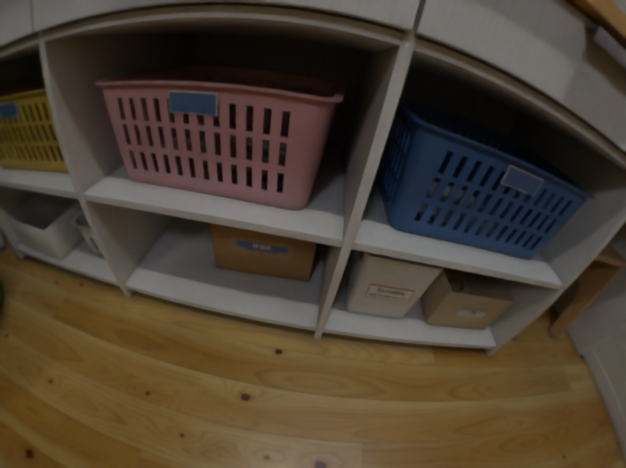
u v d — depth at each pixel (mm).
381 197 608
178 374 524
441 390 623
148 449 381
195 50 654
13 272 540
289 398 549
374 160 347
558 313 952
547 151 590
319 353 655
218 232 635
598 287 666
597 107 228
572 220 495
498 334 704
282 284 734
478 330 735
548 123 471
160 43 489
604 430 518
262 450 447
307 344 668
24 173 414
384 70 322
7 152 377
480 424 553
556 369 716
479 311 665
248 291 689
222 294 662
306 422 513
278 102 344
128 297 635
